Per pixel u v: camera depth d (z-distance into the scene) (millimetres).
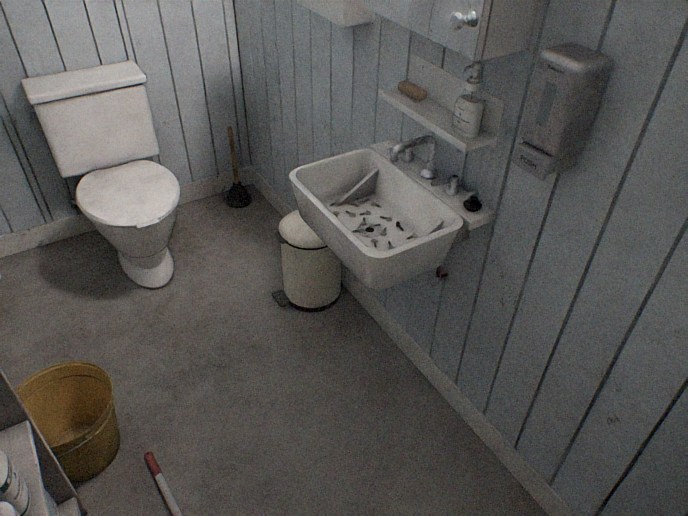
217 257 2561
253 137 2808
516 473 1746
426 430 1886
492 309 1580
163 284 2391
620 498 1393
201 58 2510
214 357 2113
